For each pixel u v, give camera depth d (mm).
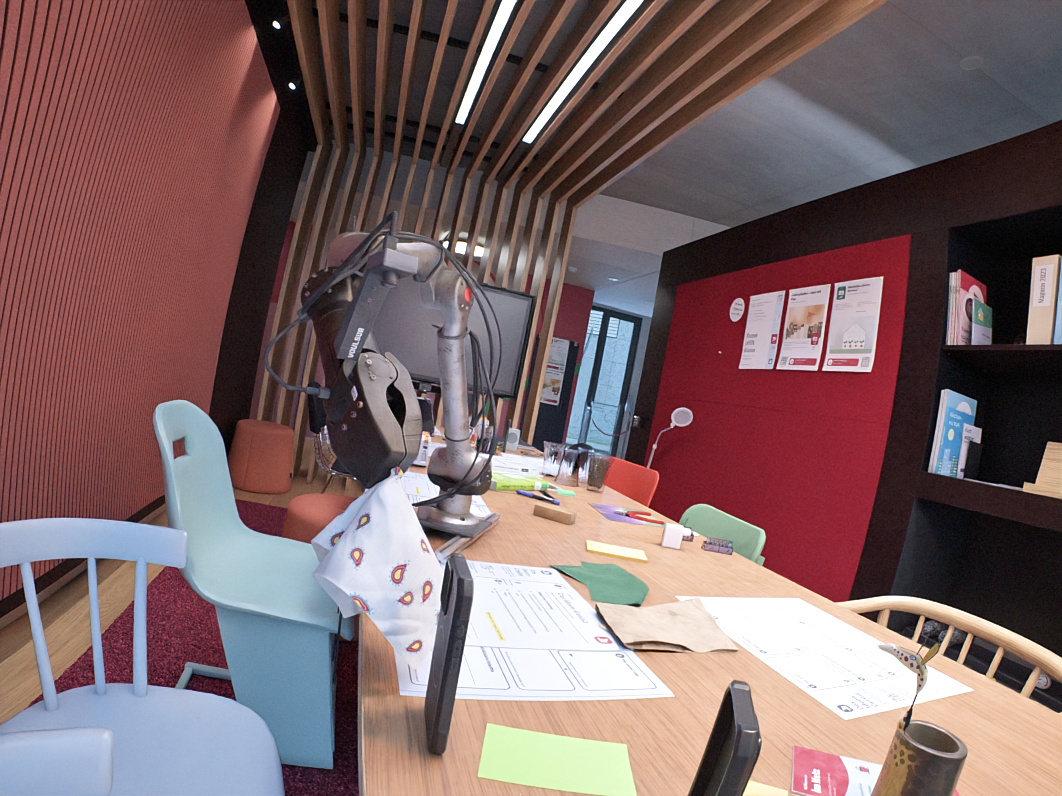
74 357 1405
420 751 394
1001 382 1848
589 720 491
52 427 1327
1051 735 510
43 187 1068
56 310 1249
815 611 935
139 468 2086
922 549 1840
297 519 1924
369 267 502
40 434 1259
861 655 728
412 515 511
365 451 514
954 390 1832
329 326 586
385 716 433
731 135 3367
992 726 513
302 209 4105
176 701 705
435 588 510
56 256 1193
